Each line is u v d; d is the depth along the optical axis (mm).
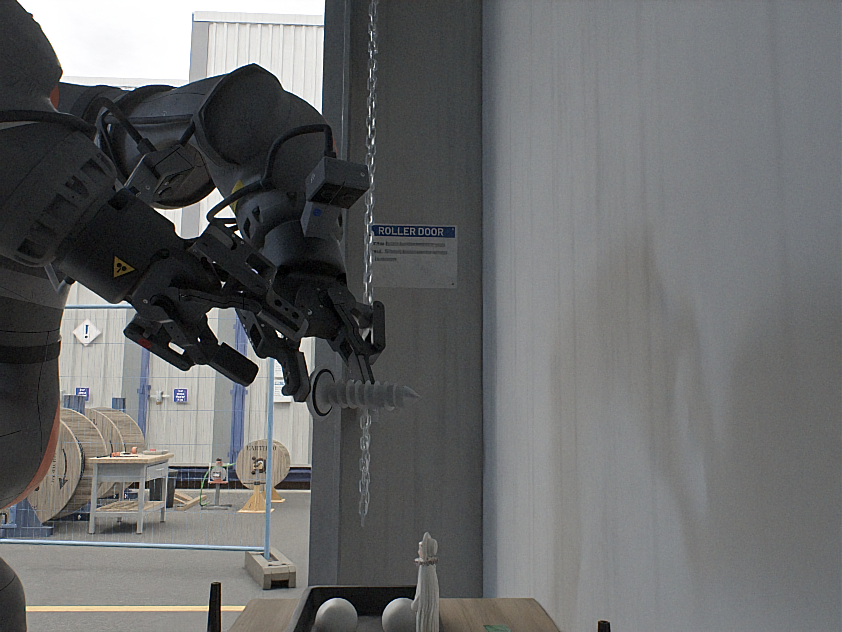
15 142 458
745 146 535
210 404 10519
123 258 496
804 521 453
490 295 1841
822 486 435
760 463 507
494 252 1784
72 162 478
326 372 595
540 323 1238
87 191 482
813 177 449
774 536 487
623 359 802
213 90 671
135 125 769
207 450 10435
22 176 459
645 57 749
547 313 1185
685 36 648
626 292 796
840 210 422
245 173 686
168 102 724
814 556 442
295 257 631
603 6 900
